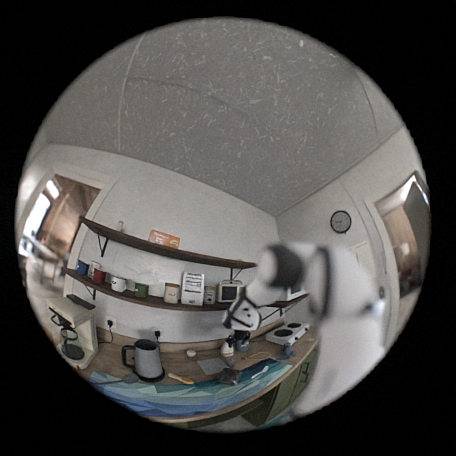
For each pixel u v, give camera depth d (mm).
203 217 1098
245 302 326
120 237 484
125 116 473
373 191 475
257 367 313
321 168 901
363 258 524
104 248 517
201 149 920
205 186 1293
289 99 420
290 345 461
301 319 868
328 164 825
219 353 505
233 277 987
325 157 769
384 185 325
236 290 781
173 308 453
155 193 921
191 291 618
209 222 1110
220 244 1070
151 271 666
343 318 57
